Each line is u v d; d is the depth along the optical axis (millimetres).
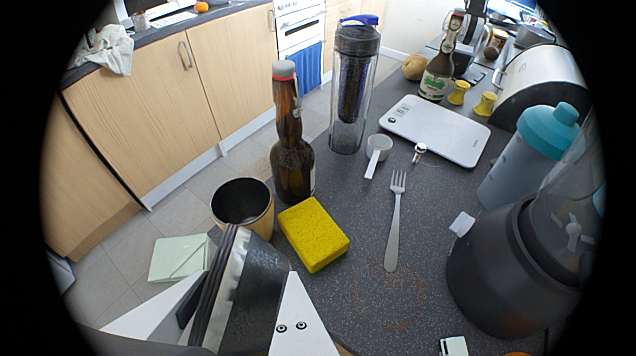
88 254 1241
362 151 500
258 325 115
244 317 110
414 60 647
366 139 524
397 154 497
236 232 139
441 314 307
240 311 109
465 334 291
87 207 1099
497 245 251
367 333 293
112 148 1062
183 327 100
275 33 1548
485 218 292
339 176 455
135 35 960
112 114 993
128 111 1049
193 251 1232
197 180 1612
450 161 489
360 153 496
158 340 84
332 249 321
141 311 92
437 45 898
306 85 1994
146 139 1191
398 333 293
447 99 641
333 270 344
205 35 1177
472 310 281
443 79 562
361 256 358
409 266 350
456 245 328
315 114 2110
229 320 106
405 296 323
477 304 270
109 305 1082
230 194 337
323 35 1958
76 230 1086
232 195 341
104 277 1169
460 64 706
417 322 302
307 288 327
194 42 1149
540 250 211
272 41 1564
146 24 983
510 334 258
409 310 311
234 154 1775
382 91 651
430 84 582
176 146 1365
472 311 281
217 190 315
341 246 325
